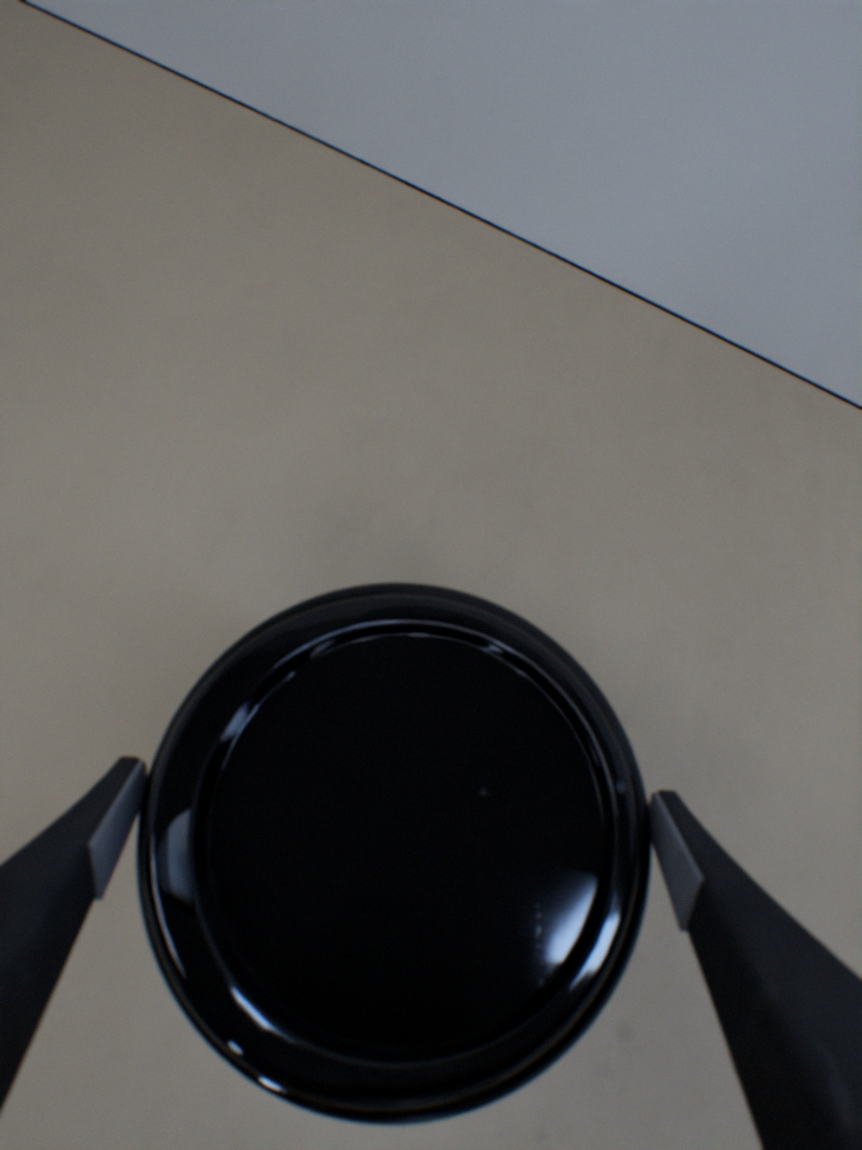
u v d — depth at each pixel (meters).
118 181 0.377
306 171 0.388
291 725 0.138
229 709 0.129
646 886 0.134
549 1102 0.263
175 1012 0.263
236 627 0.309
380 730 0.139
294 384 0.347
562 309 0.372
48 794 0.283
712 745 0.308
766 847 0.296
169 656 0.303
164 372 0.344
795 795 0.304
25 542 0.314
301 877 0.130
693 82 0.277
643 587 0.328
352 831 0.133
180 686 0.300
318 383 0.348
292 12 0.336
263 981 0.125
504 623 0.142
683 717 0.311
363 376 0.351
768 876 0.293
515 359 0.360
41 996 0.101
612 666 0.315
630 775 0.140
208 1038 0.122
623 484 0.343
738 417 0.359
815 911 0.290
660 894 0.288
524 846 0.135
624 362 0.365
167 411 0.338
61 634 0.303
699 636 0.322
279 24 0.345
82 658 0.300
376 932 0.128
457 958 0.128
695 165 0.304
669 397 0.360
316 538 0.324
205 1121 0.253
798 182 0.289
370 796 0.136
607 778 0.134
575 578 0.327
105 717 0.294
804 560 0.338
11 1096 0.251
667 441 0.352
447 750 0.139
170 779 0.123
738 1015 0.104
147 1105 0.253
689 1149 0.261
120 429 0.333
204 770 0.125
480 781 0.138
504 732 0.141
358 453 0.338
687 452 0.351
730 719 0.312
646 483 0.344
